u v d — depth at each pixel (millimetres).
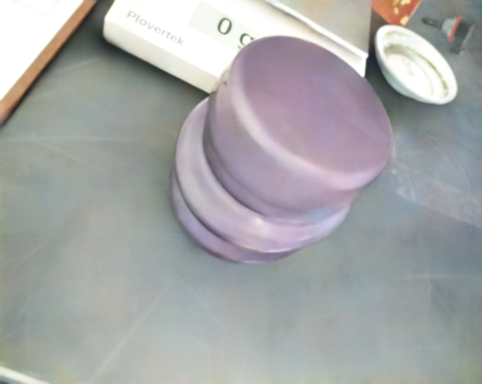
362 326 235
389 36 398
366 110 178
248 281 218
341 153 157
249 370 195
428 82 400
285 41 178
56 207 194
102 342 174
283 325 214
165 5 255
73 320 174
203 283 207
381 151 168
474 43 527
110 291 186
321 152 152
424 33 475
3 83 211
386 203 298
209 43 260
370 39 412
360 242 267
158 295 194
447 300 275
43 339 166
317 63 180
